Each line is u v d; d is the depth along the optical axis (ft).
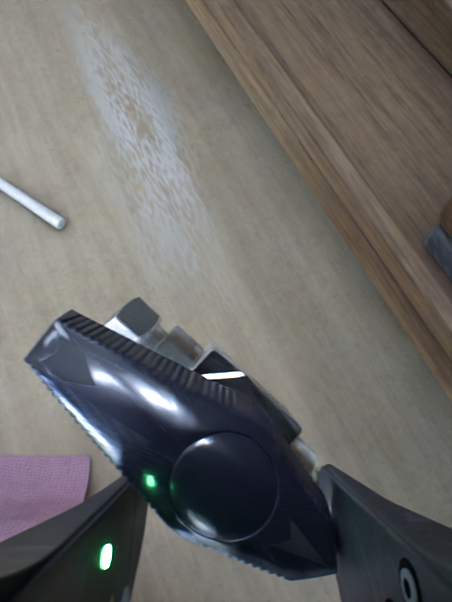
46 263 1.263
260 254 1.268
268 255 1.266
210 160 1.392
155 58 1.559
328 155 0.607
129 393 0.351
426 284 0.532
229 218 1.313
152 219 1.314
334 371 1.140
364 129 0.672
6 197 1.348
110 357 0.355
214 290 1.227
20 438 1.085
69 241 1.289
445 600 0.205
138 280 1.241
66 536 0.265
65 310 1.209
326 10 0.771
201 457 0.349
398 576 0.258
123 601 0.360
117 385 0.352
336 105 0.690
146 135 1.432
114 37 1.600
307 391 1.122
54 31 1.615
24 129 1.445
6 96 1.499
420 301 0.541
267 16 0.766
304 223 1.304
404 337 1.172
